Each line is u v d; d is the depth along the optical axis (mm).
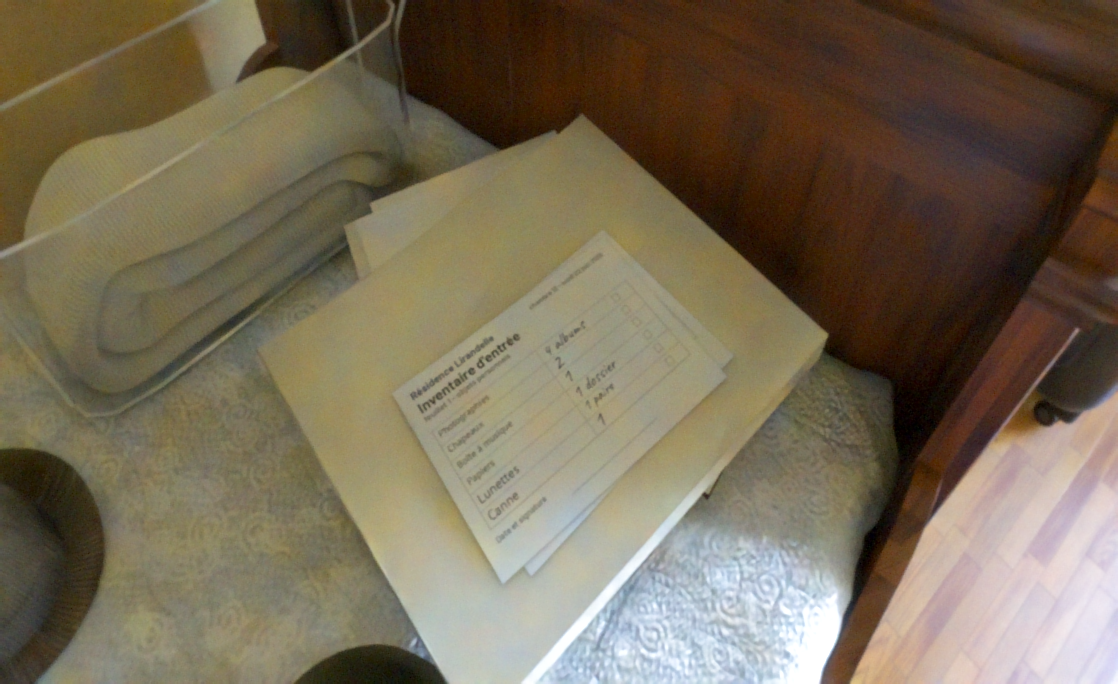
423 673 618
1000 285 676
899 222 722
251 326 850
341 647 646
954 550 1330
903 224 721
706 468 657
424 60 1087
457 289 772
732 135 798
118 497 723
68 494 716
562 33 878
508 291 771
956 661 1217
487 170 914
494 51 975
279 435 767
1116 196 477
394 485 650
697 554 701
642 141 890
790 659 648
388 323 747
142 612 659
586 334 735
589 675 637
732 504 734
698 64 762
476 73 1025
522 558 609
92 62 771
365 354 726
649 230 819
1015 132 593
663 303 759
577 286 769
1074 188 547
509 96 1006
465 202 842
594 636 656
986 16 553
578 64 889
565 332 736
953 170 645
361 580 681
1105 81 528
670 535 712
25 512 662
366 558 693
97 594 668
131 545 695
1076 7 520
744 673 639
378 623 658
